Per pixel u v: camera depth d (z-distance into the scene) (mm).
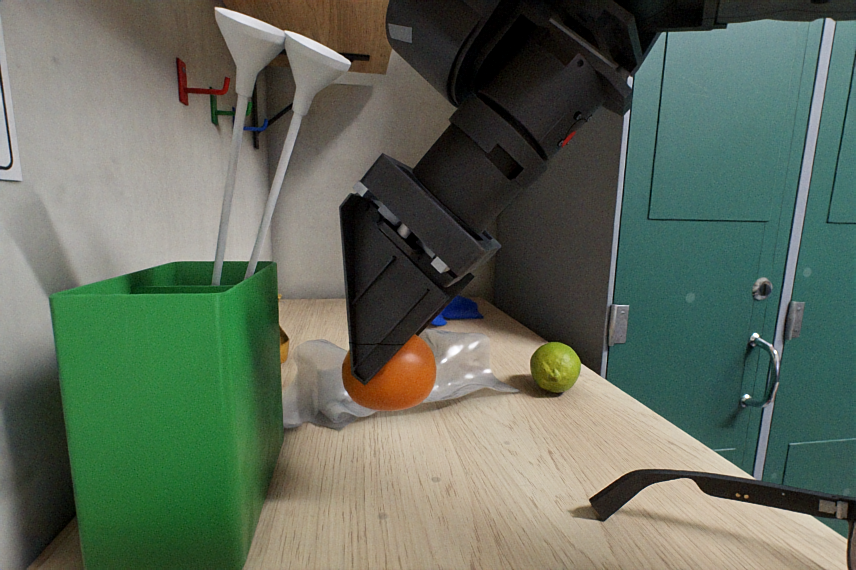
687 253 620
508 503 305
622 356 631
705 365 657
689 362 652
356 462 352
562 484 328
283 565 248
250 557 253
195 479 226
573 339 705
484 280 1100
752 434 695
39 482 259
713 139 595
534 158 225
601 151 621
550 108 215
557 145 231
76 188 296
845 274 673
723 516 296
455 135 230
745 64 584
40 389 260
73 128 293
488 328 778
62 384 208
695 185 602
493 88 223
